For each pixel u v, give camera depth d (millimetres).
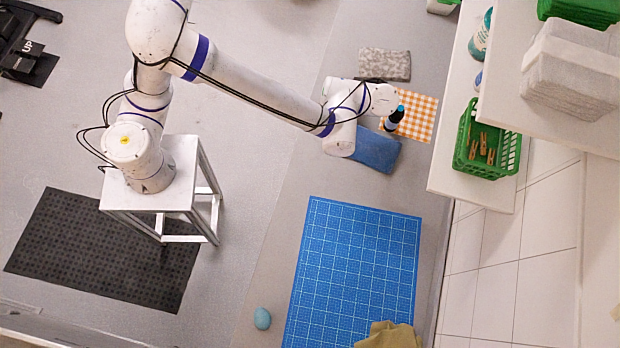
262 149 2539
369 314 1385
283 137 2578
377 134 1599
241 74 934
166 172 1495
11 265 2195
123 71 2650
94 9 2793
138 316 2160
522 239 987
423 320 1395
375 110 1180
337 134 1122
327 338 1349
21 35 2627
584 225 797
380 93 1172
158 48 818
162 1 821
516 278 964
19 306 2136
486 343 1013
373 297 1406
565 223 847
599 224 759
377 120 1646
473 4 1288
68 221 2295
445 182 1074
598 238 751
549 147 989
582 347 716
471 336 1096
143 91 1237
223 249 2312
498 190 1078
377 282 1424
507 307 967
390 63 1720
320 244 1454
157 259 2261
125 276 2218
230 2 2904
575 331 731
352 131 1141
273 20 2880
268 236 1452
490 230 1162
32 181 2361
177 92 2629
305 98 1061
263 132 2579
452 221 1470
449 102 1159
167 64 849
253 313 1360
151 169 1390
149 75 1145
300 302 1381
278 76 2728
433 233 1502
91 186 2377
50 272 2198
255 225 2372
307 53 2808
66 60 2644
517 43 766
